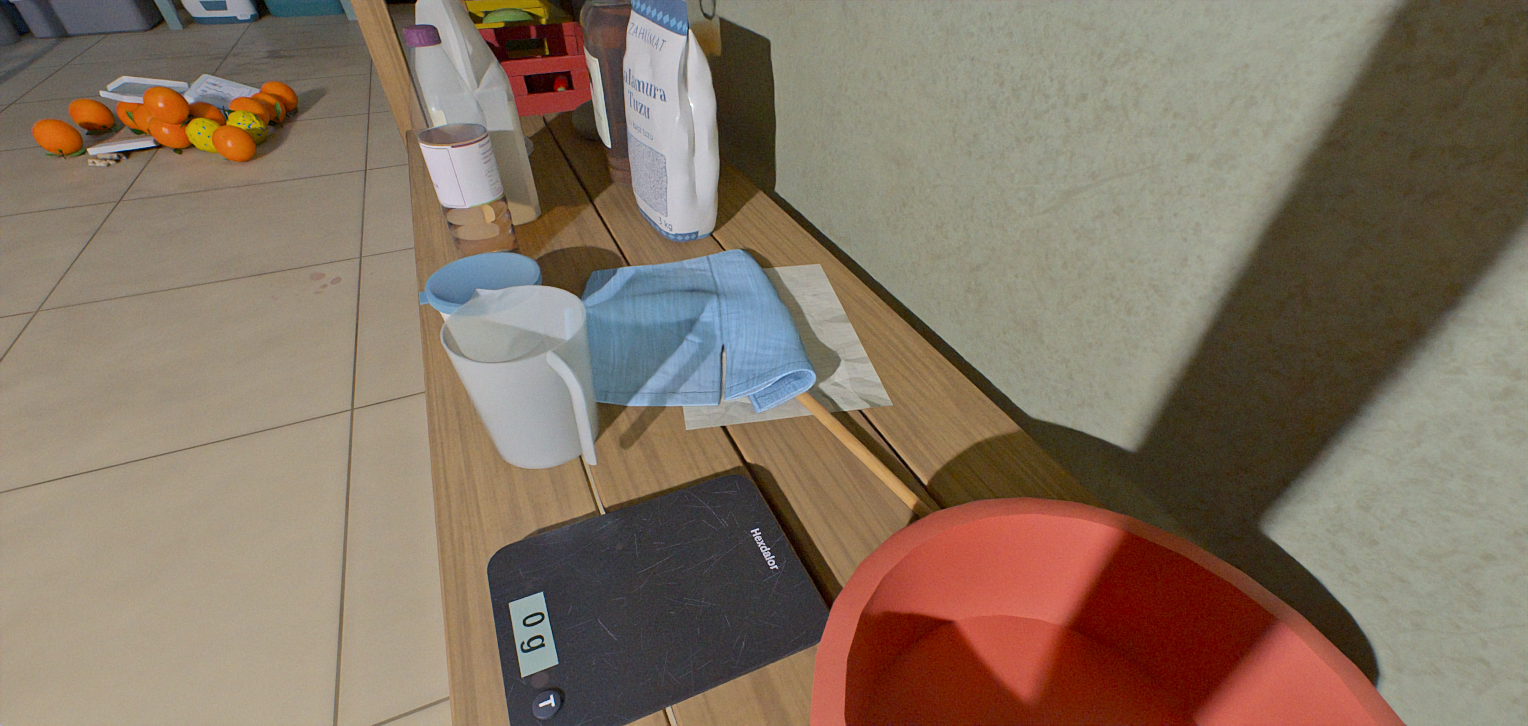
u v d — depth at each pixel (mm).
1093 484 617
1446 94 325
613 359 691
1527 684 359
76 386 904
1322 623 453
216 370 934
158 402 879
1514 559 350
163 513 734
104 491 758
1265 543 474
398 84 1209
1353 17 349
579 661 420
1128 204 501
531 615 444
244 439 826
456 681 427
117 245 1220
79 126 1725
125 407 871
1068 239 564
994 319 684
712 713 413
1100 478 606
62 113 1806
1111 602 428
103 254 1193
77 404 875
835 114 862
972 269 694
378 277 1138
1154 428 536
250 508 740
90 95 1936
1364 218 368
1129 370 543
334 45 2454
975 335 721
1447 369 353
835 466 579
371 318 1039
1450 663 390
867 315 765
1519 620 355
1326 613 448
